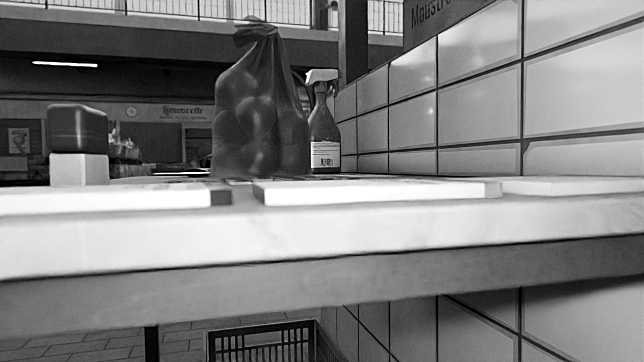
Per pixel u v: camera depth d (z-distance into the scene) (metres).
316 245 0.194
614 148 0.400
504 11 0.543
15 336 0.176
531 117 0.502
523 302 0.523
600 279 0.418
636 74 0.378
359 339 1.110
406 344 0.842
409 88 0.802
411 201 0.239
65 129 0.341
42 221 0.168
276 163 0.683
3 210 0.193
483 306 0.598
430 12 1.158
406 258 0.223
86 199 0.204
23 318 0.176
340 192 0.236
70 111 0.341
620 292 0.397
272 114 0.687
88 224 0.168
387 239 0.203
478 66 0.597
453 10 1.050
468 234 0.216
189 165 5.227
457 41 0.646
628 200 0.244
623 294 0.395
